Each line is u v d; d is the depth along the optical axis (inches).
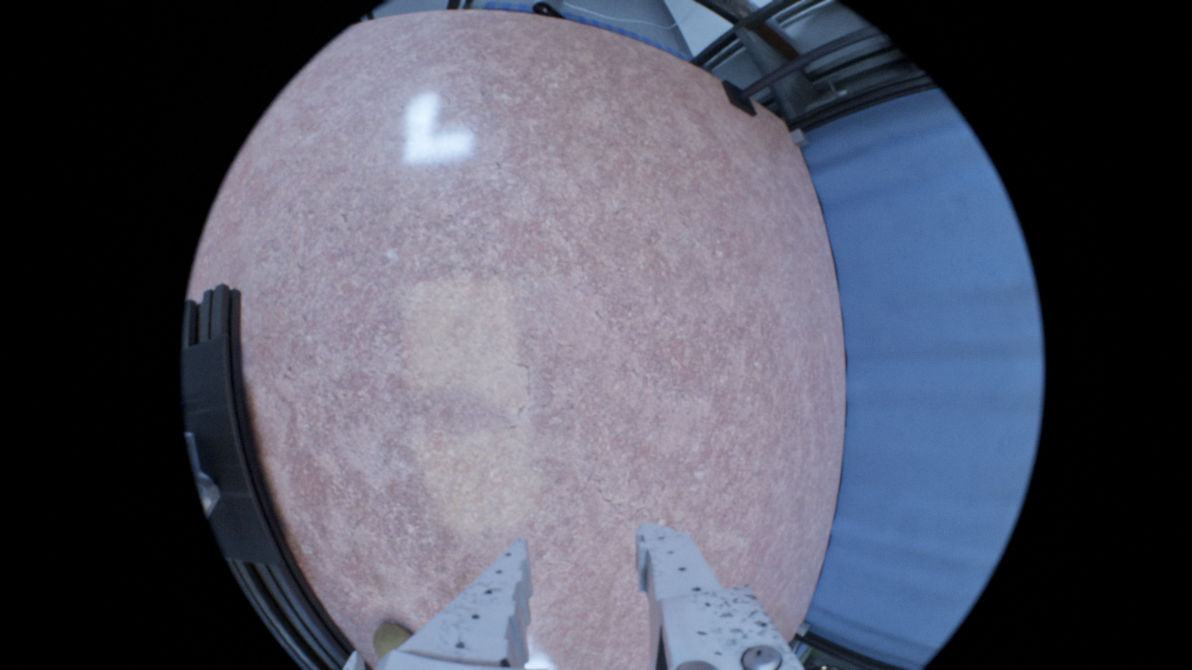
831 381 17.50
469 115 7.00
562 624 8.68
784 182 15.39
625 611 9.95
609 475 9.56
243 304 3.90
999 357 7.51
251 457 3.87
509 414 8.10
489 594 2.18
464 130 7.00
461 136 6.99
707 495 11.71
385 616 5.71
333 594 4.88
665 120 10.76
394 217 6.35
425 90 6.05
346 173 5.34
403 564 6.36
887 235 14.02
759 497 13.58
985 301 8.03
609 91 9.41
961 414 10.51
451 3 12.28
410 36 4.94
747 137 13.78
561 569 8.74
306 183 4.62
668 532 3.57
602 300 9.40
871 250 15.63
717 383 11.78
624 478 9.82
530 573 3.13
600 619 9.42
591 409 9.26
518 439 8.22
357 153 5.38
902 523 14.02
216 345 2.71
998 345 7.46
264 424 4.43
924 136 8.00
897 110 8.85
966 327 9.78
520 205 8.09
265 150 3.13
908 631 9.65
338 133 4.81
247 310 4.02
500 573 2.66
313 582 4.56
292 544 4.44
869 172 13.51
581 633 9.03
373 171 5.80
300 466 5.04
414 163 6.41
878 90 8.71
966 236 8.33
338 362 5.81
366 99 5.00
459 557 7.23
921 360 13.50
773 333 13.74
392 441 6.55
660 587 2.33
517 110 7.75
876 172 13.03
